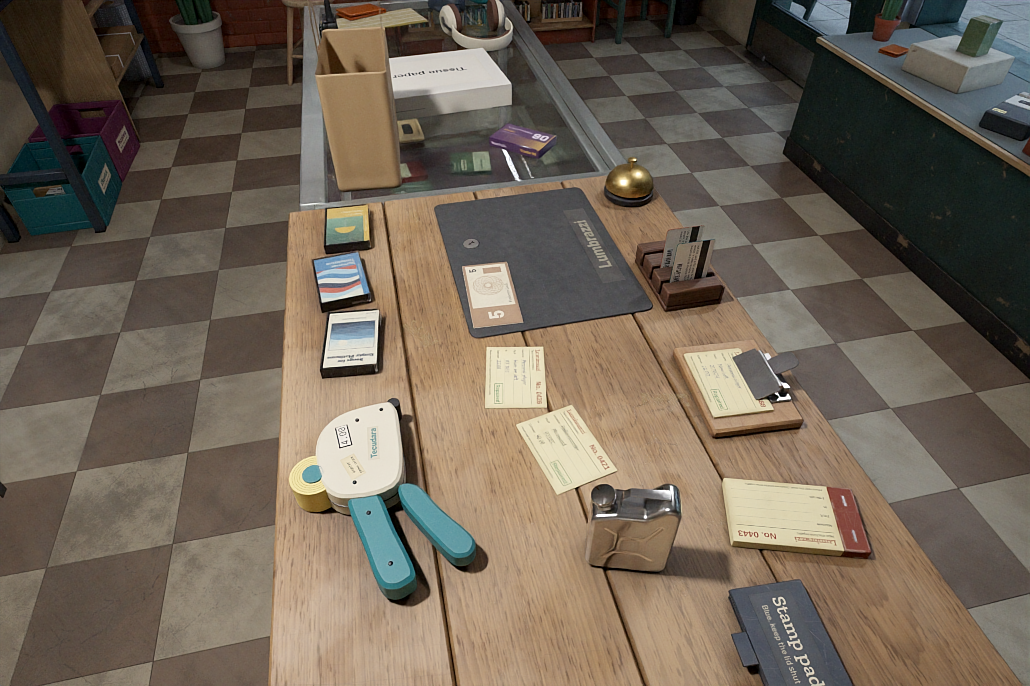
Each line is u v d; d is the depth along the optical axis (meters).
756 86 3.817
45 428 1.974
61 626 1.542
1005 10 4.818
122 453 1.906
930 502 1.783
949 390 2.081
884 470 1.860
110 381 2.115
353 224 1.034
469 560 0.619
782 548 0.639
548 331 0.875
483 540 0.652
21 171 2.716
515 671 0.562
